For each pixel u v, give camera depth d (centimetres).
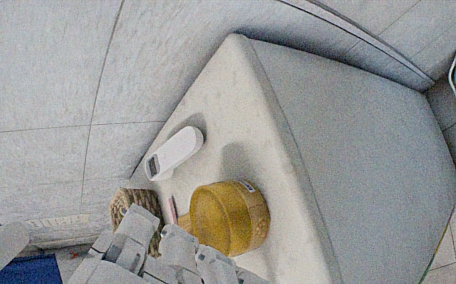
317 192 26.5
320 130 31.5
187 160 41.3
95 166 59.1
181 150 36.6
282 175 25.5
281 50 35.4
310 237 23.2
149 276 5.9
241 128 30.1
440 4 35.3
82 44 25.7
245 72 29.0
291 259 24.9
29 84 27.2
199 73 39.3
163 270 6.8
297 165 25.7
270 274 27.5
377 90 50.9
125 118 44.2
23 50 22.1
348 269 24.2
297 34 36.7
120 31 26.4
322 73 38.9
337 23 36.3
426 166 52.0
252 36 34.7
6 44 20.0
